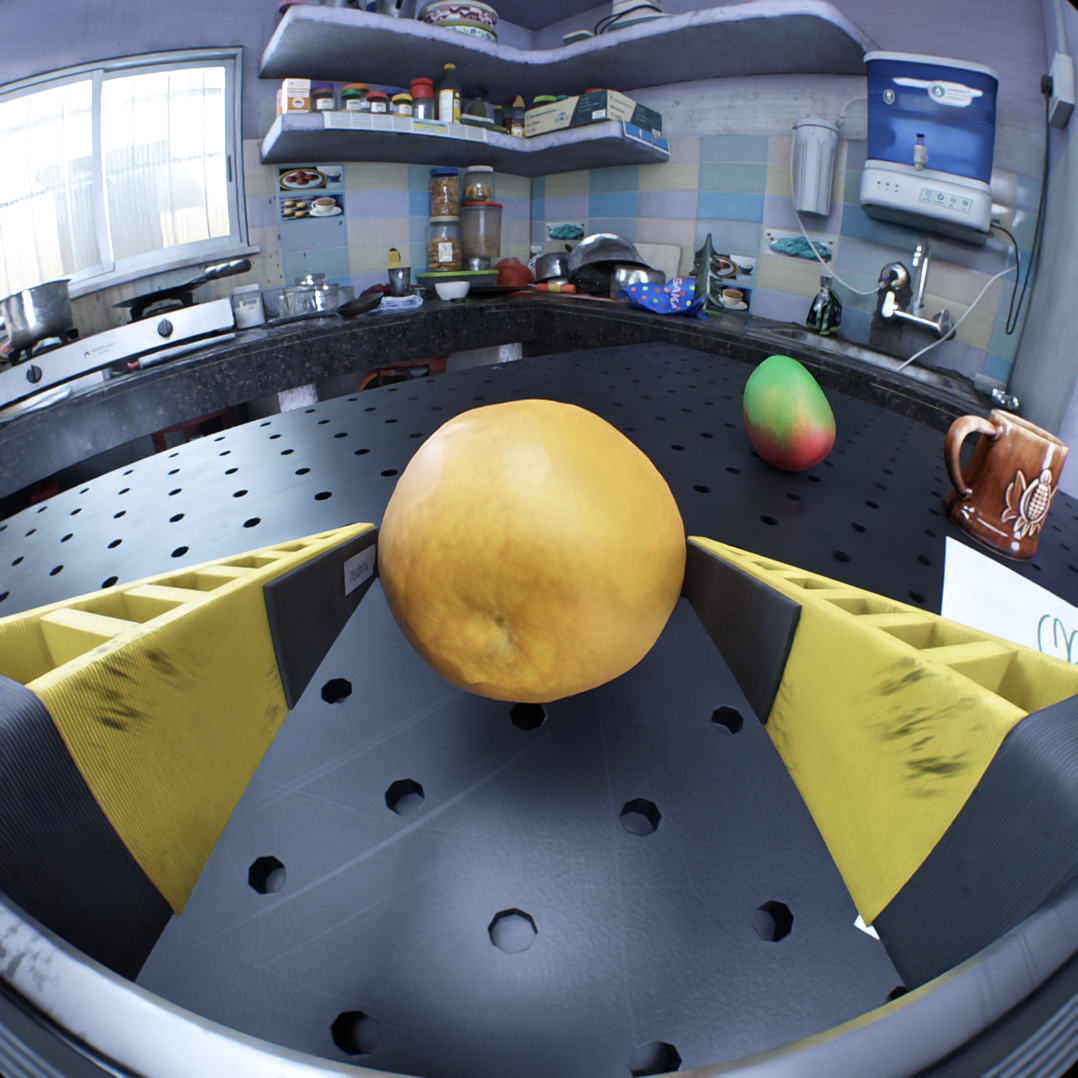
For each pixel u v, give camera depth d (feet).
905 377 2.041
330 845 0.341
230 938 0.243
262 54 2.340
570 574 0.240
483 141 3.565
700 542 0.315
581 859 0.346
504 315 3.554
